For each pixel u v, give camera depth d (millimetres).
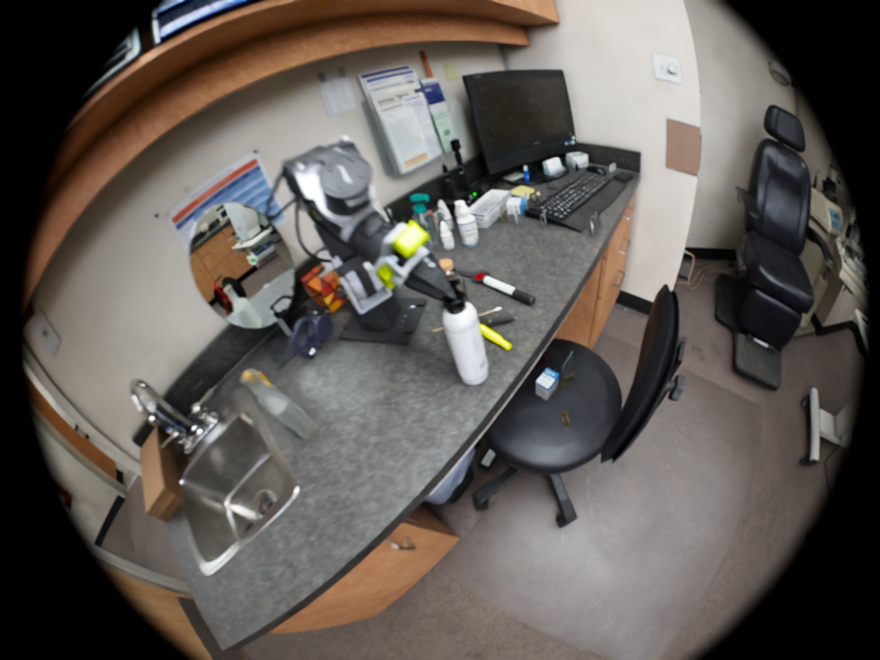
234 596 233
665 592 469
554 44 780
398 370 543
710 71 637
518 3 494
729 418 846
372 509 364
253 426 575
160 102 210
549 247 707
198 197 466
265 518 360
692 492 724
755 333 899
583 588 635
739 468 664
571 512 800
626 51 607
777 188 629
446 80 841
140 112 183
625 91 757
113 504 871
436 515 1000
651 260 1213
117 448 359
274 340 695
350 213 276
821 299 658
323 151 280
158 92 192
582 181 919
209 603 201
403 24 484
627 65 657
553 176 1022
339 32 398
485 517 953
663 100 665
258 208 602
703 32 442
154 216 389
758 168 685
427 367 533
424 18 508
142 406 312
